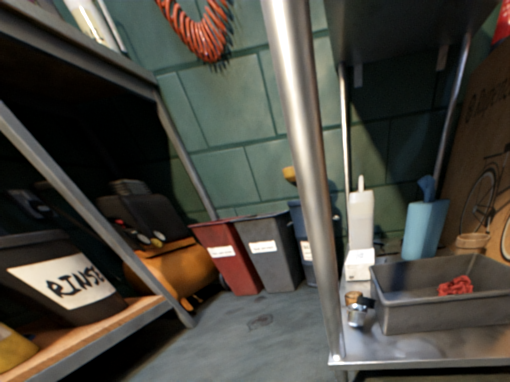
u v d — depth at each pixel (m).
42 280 0.535
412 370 0.585
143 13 0.683
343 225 1.163
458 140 0.822
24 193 0.717
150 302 0.763
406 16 0.557
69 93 0.767
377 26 0.577
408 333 0.411
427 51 0.716
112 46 0.685
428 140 0.886
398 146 0.905
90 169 0.923
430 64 0.737
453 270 0.529
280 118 0.854
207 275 1.149
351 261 0.646
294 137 0.151
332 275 0.240
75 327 0.642
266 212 1.129
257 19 0.682
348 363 0.361
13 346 0.489
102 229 0.623
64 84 0.716
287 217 1.049
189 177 1.023
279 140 0.906
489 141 0.634
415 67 0.743
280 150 0.931
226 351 0.771
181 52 0.739
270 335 0.828
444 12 0.562
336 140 0.898
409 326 0.392
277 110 0.837
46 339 0.598
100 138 0.925
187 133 0.901
